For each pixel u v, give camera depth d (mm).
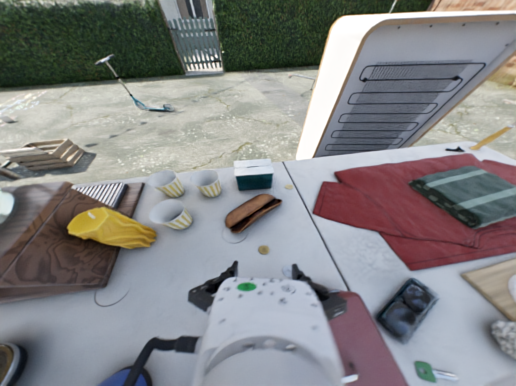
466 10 3240
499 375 228
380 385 177
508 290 286
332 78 787
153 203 461
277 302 138
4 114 2786
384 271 322
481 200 380
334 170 531
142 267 343
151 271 337
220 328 111
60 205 269
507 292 284
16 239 212
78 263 278
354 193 446
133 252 366
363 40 551
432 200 418
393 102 747
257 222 408
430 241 356
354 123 875
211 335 106
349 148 1022
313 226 395
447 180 424
